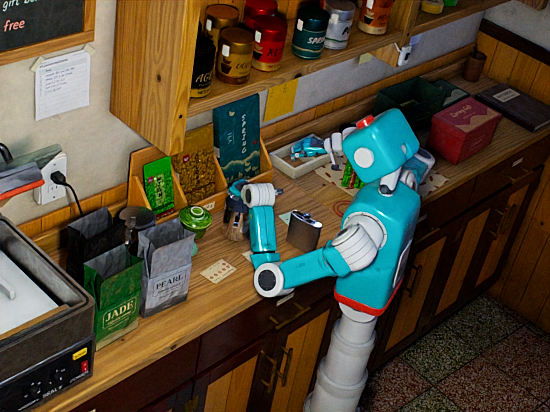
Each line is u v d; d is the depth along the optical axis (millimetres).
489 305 3834
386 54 2697
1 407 1792
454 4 2833
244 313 2308
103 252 2106
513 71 3457
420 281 3152
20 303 1902
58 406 1916
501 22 3436
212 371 2345
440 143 2969
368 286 2155
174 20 1943
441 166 2943
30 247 1949
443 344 3593
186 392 2300
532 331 3745
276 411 2814
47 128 2118
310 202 2661
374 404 3278
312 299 2563
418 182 2306
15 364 1755
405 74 3234
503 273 3809
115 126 2285
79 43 2025
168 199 2434
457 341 3621
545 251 3625
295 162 2820
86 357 1916
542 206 3566
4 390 1770
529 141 3192
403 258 2167
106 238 2087
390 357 3312
